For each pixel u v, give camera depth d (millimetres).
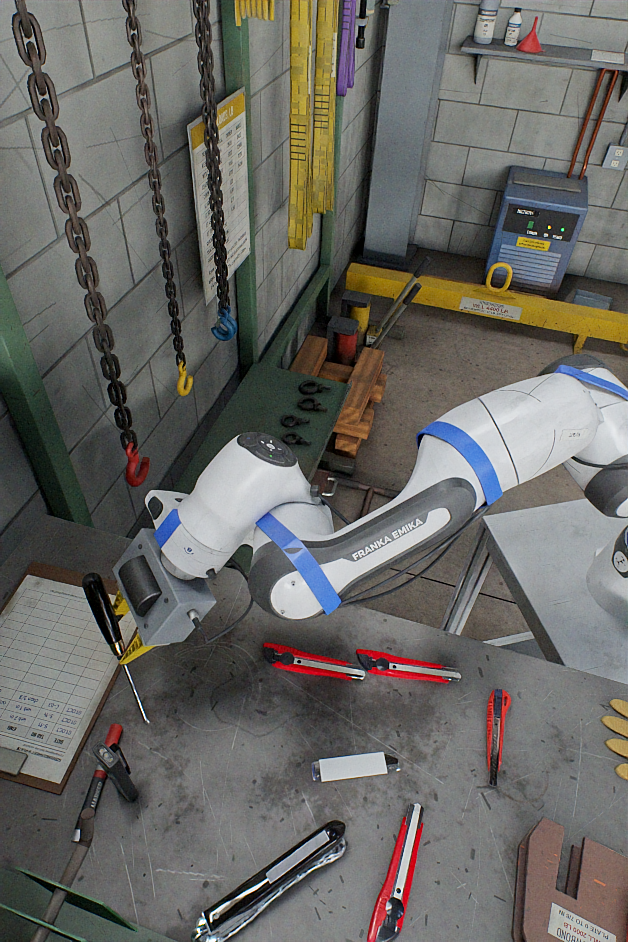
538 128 3118
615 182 3181
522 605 1169
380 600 1992
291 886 724
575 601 1139
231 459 656
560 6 2764
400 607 1977
